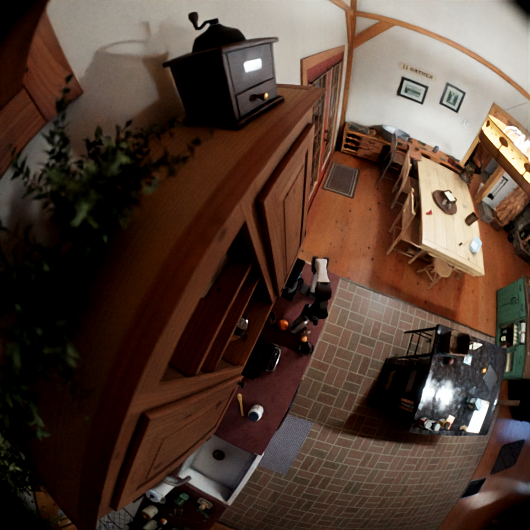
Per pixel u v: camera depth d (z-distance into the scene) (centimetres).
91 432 11.9
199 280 28.3
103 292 20.5
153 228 24.0
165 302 19.2
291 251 82.0
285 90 42.3
